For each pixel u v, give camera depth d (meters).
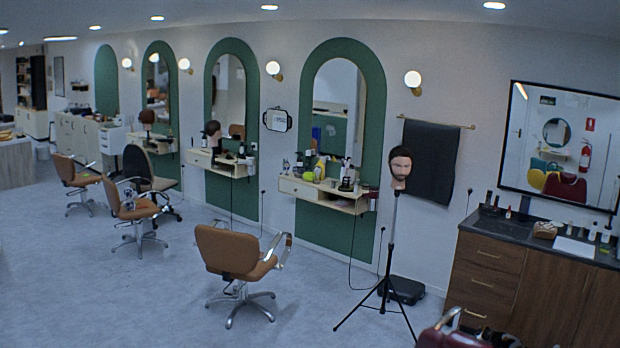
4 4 1.998
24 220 4.673
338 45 3.745
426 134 3.305
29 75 9.680
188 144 5.489
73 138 7.068
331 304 3.449
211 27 4.794
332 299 3.524
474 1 1.984
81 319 2.971
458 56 3.100
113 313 3.107
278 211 4.661
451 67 3.156
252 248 2.836
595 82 2.478
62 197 5.550
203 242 2.949
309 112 4.103
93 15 3.234
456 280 2.962
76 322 2.924
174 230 4.740
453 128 3.159
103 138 6.251
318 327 3.134
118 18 3.685
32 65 8.813
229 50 4.643
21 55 10.023
